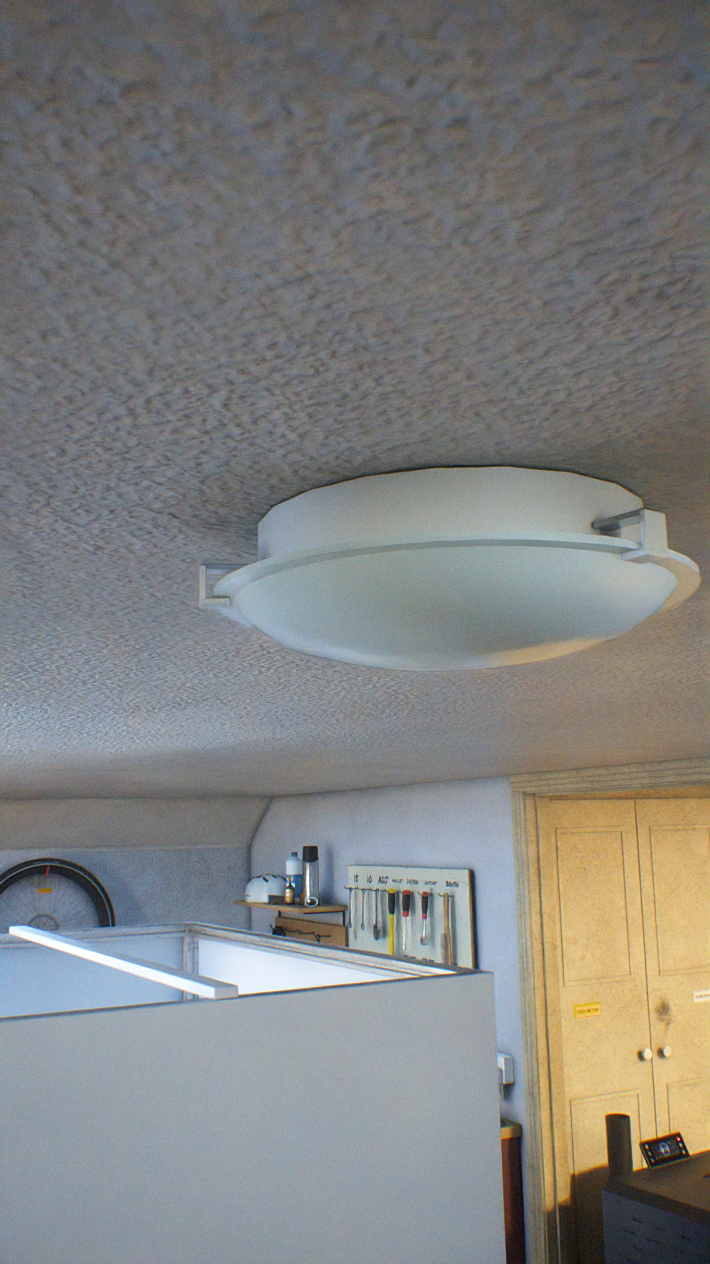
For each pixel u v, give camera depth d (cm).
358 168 29.4
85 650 105.4
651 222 32.4
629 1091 394.1
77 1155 135.8
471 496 53.6
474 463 53.6
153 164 29.0
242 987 250.0
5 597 81.2
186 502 58.9
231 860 590.0
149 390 43.9
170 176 29.6
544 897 377.0
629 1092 394.1
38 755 241.8
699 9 23.8
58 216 31.3
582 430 49.5
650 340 40.4
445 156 29.0
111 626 93.5
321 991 155.3
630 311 38.0
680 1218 319.7
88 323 38.0
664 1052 400.3
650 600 58.8
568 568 53.1
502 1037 384.9
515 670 125.9
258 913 580.8
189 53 24.9
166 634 97.9
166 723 177.5
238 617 67.5
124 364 41.4
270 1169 147.4
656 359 42.0
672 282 36.0
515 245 33.5
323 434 49.2
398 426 48.5
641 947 408.0
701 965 419.7
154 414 46.4
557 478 54.7
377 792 475.1
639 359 42.0
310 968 221.9
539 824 381.2
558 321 38.7
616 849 410.3
